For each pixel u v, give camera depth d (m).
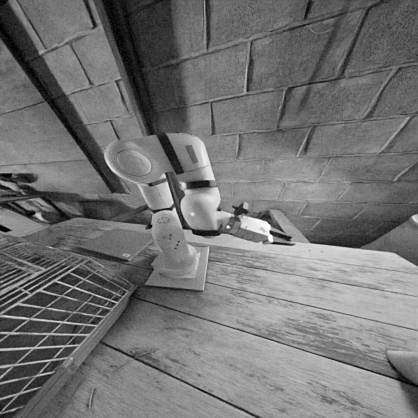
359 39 0.416
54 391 0.147
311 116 0.569
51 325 0.262
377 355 0.207
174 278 0.354
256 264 0.404
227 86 0.568
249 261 0.418
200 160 0.177
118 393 0.181
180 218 1.289
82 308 0.292
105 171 1.133
